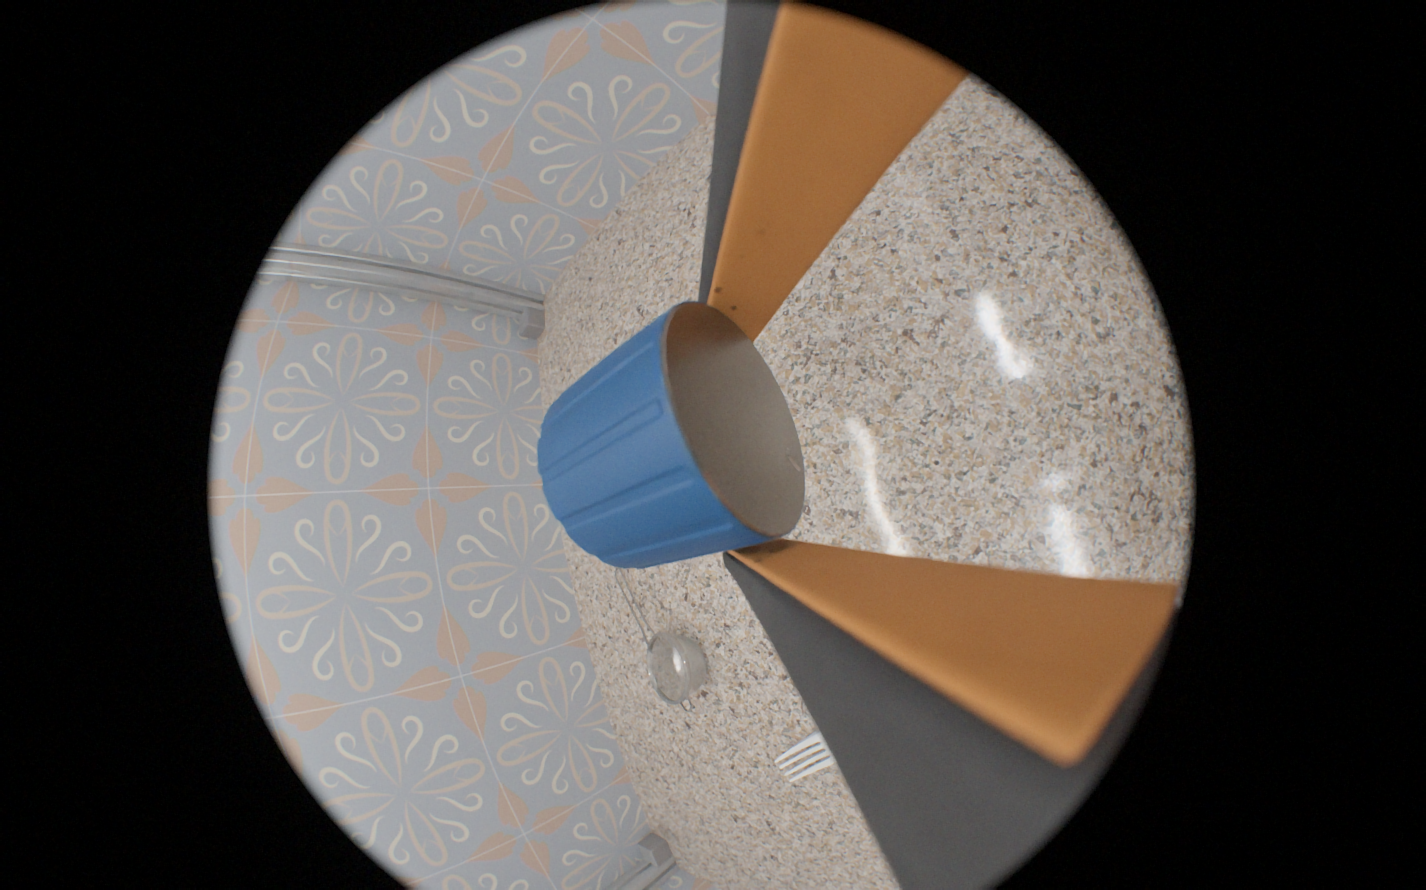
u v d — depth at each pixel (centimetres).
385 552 30.3
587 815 35.9
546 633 42.9
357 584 26.8
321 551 24.3
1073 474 13.5
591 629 45.6
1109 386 11.5
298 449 23.9
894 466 21.0
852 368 22.4
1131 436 10.8
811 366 24.4
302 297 24.4
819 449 24.4
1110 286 10.2
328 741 18.1
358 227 25.3
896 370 20.4
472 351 45.1
